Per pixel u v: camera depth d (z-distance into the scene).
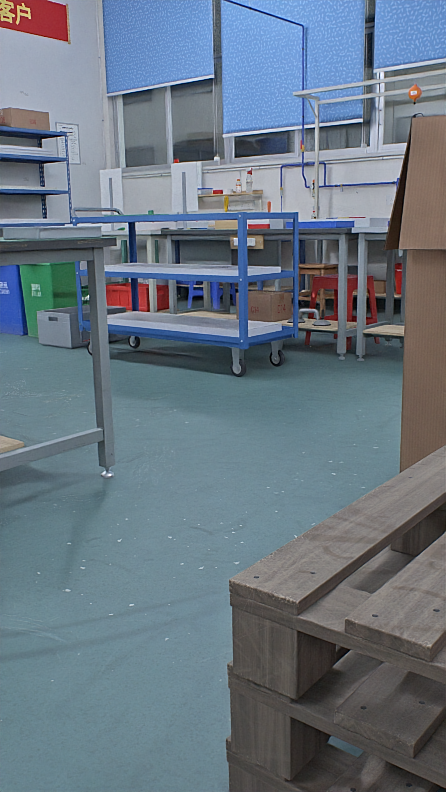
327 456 2.674
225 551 1.913
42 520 2.137
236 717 0.980
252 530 2.041
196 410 3.370
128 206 8.998
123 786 1.117
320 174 7.264
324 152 7.323
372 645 0.806
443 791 1.096
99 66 8.848
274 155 7.658
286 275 4.159
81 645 1.496
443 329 1.823
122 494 2.333
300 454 2.702
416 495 1.186
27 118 7.735
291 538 1.984
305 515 2.139
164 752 1.188
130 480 2.460
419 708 0.873
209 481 2.436
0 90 7.910
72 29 8.507
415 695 0.897
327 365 4.372
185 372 4.242
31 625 1.574
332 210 7.253
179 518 2.134
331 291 6.961
